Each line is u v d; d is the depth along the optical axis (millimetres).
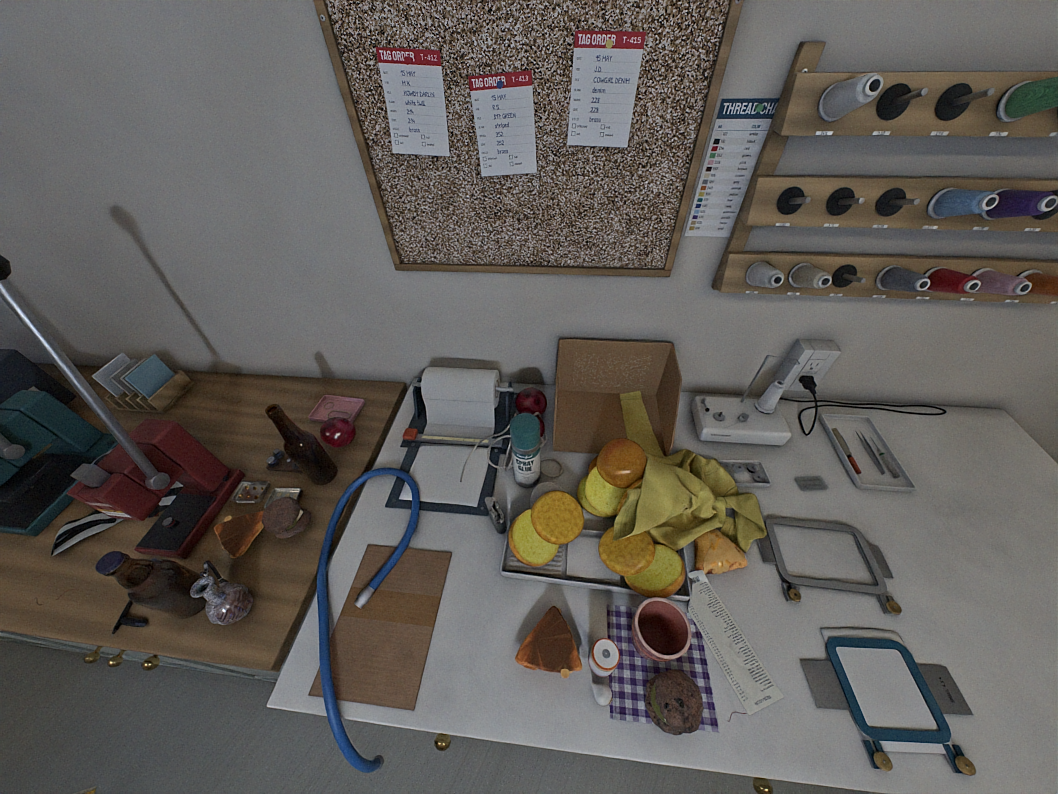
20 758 1191
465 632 617
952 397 900
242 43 553
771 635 600
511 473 823
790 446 848
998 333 765
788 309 778
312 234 767
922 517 724
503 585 665
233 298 911
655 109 552
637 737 522
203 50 563
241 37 548
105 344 1085
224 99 608
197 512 769
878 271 665
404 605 644
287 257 812
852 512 736
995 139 541
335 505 805
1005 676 552
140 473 655
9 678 1341
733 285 703
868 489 769
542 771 1144
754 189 596
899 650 573
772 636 599
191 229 786
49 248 858
